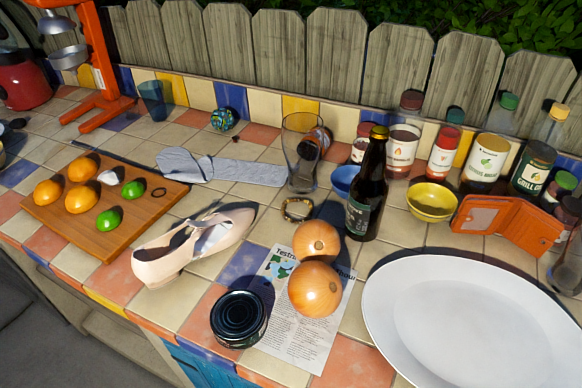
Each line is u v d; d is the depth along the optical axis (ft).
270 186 2.472
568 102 2.027
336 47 2.496
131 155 2.779
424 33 2.187
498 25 7.612
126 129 3.091
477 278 1.821
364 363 1.541
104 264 1.964
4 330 4.610
